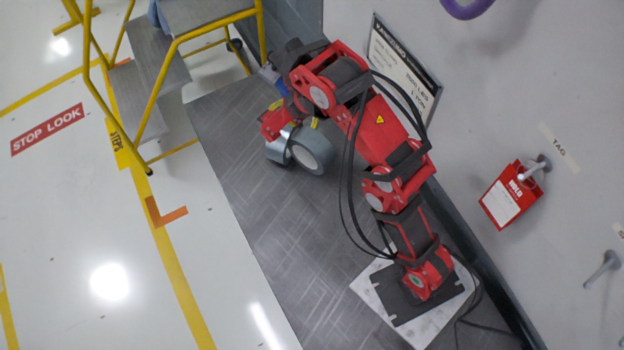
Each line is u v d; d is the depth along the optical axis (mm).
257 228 944
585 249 539
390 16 773
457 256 741
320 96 551
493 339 817
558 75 465
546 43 460
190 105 1105
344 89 539
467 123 707
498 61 561
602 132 434
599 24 371
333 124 1070
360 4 856
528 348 924
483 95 631
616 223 461
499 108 608
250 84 1135
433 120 809
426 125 841
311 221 950
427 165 597
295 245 925
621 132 405
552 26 437
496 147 658
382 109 571
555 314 667
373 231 937
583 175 494
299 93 641
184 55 2265
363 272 879
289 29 1572
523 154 600
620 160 421
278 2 1540
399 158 580
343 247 921
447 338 823
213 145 1046
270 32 1831
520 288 754
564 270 604
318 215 957
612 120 411
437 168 880
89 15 1151
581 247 546
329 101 545
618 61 369
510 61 538
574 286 591
